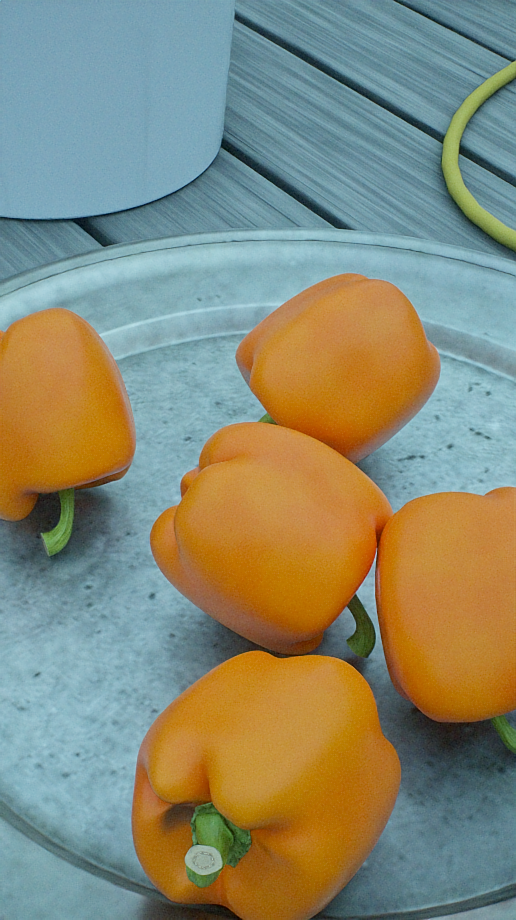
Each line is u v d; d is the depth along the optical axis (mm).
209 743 414
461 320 701
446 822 485
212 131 827
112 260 713
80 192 781
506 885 467
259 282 719
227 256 727
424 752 509
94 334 567
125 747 507
